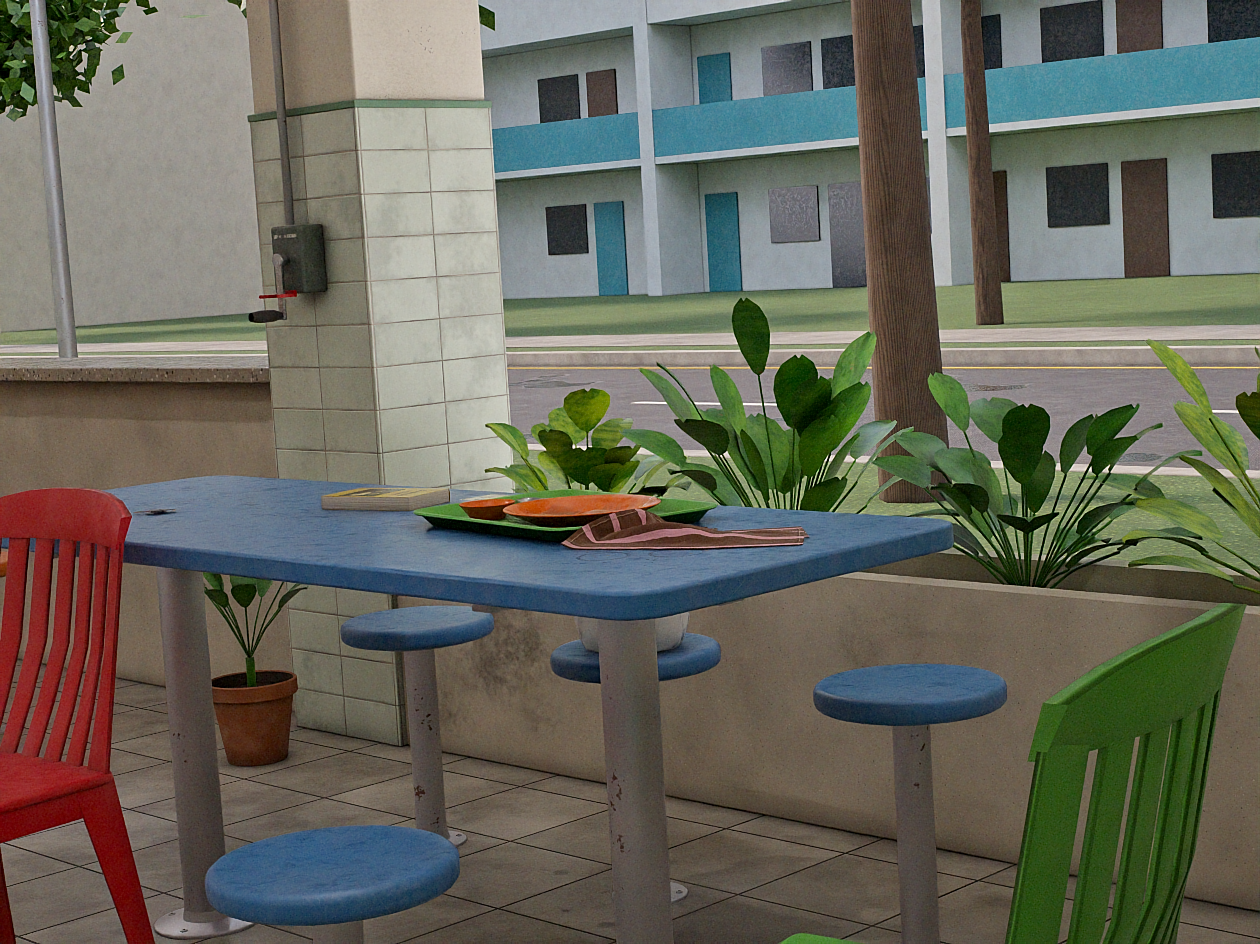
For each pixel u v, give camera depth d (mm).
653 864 2925
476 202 5127
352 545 3002
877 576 4006
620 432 4673
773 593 4152
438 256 5049
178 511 3553
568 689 4607
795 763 4165
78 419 6058
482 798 4506
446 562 2782
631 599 2463
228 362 5637
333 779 4747
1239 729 3467
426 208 5018
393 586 2752
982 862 3848
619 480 4676
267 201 5135
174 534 3246
